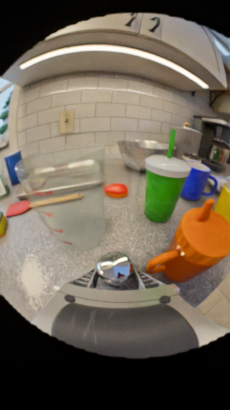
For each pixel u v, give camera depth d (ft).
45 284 0.220
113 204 0.833
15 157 0.790
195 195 0.887
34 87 0.604
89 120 1.404
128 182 1.164
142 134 1.891
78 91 1.066
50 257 0.367
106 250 0.493
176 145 1.582
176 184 0.528
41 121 1.029
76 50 0.295
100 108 1.373
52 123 1.147
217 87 0.906
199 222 0.312
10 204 0.575
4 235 0.296
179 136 1.489
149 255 0.487
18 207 0.546
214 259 0.201
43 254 0.364
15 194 0.638
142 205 0.849
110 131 1.641
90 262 0.415
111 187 0.903
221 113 2.130
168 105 1.760
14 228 0.401
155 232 0.626
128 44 0.387
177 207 0.848
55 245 0.443
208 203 0.288
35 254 0.339
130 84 1.307
